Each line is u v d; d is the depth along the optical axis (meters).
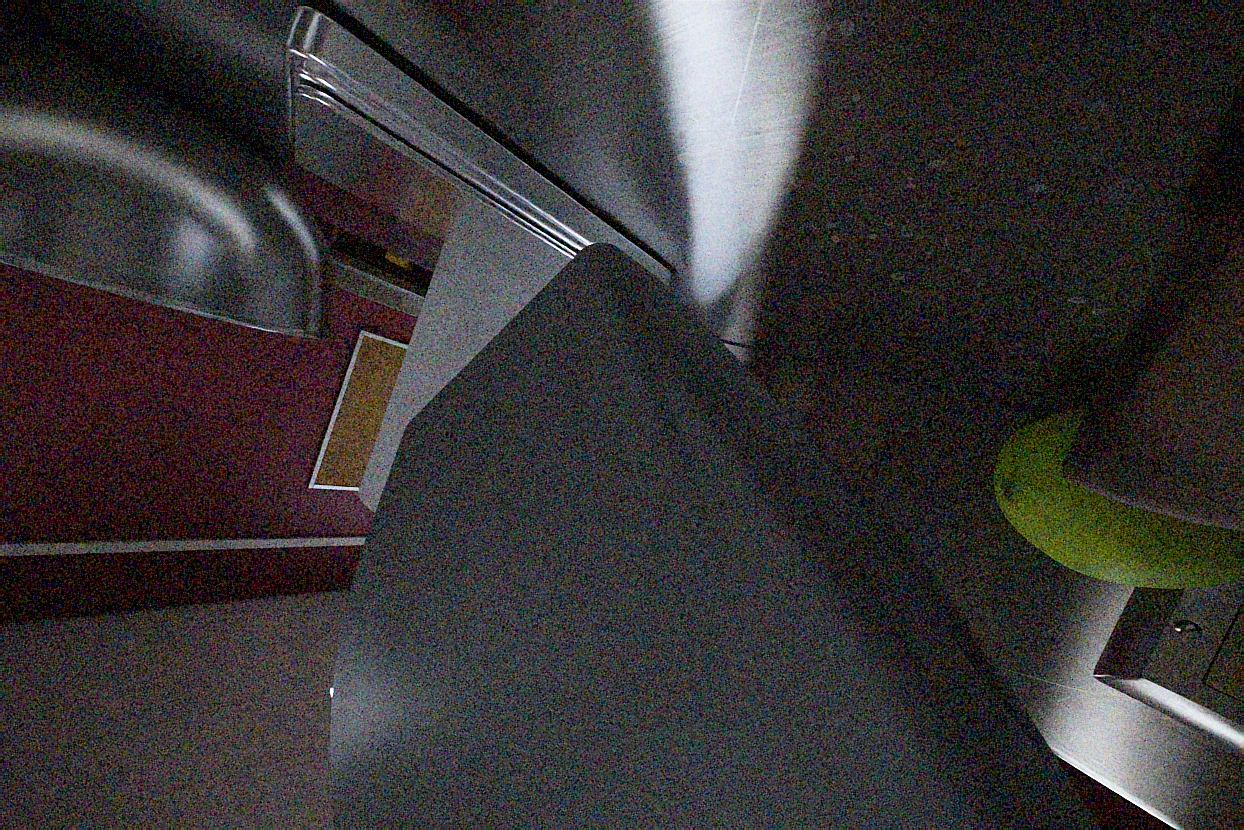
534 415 0.051
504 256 0.224
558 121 0.120
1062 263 0.098
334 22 0.110
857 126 0.082
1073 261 0.096
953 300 0.133
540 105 0.116
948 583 0.212
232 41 0.149
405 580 0.058
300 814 1.412
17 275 1.408
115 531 1.767
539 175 0.154
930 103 0.072
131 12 0.157
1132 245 0.085
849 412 0.257
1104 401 0.083
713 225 0.146
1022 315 0.126
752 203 0.123
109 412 1.648
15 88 0.193
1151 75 0.056
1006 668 0.193
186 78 0.207
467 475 0.057
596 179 0.146
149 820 1.263
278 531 2.186
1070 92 0.062
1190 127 0.060
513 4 0.085
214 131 0.258
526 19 0.088
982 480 0.212
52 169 0.195
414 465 0.072
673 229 0.162
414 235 0.395
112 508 1.739
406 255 0.573
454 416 0.069
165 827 1.261
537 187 0.154
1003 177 0.081
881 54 0.067
